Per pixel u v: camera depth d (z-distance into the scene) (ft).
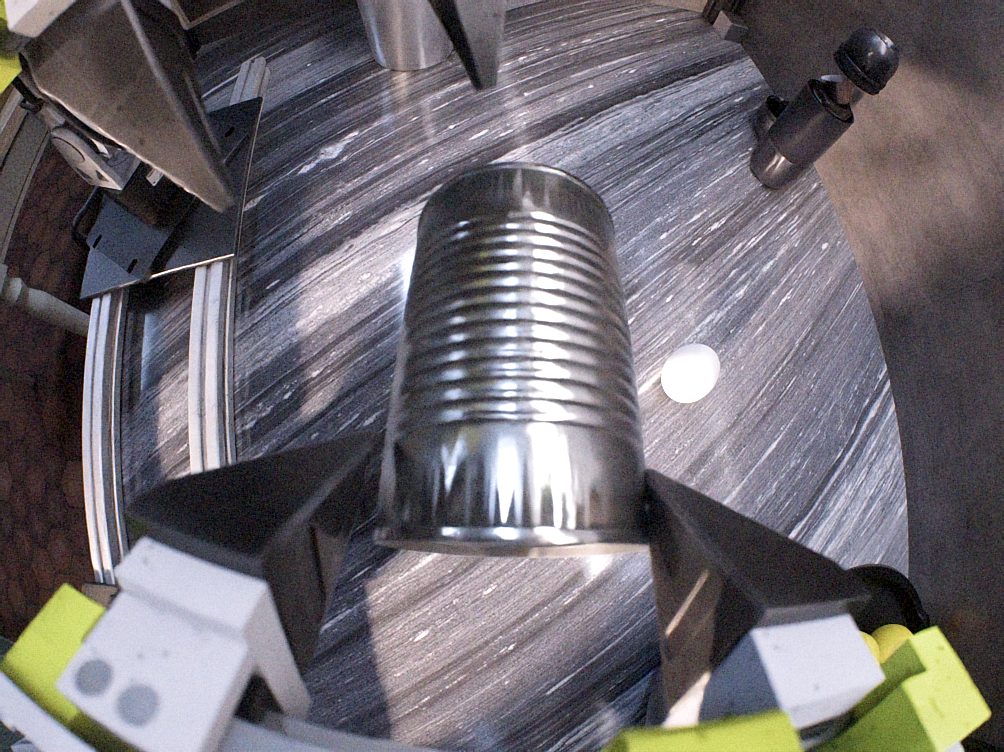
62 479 3.103
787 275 1.258
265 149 1.253
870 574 0.618
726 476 1.104
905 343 1.111
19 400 3.215
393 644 0.967
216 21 1.295
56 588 2.816
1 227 1.406
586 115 1.342
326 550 0.231
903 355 1.127
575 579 1.029
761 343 1.196
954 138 0.684
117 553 0.907
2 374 2.730
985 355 0.753
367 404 1.095
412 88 1.333
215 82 1.331
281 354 1.109
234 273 1.131
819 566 0.185
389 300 1.157
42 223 3.719
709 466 1.107
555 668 0.973
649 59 1.450
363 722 0.907
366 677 0.940
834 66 1.075
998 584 0.610
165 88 0.178
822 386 1.181
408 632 0.977
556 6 1.504
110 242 1.000
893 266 1.114
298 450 0.274
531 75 1.375
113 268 1.013
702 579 0.214
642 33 1.496
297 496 0.209
